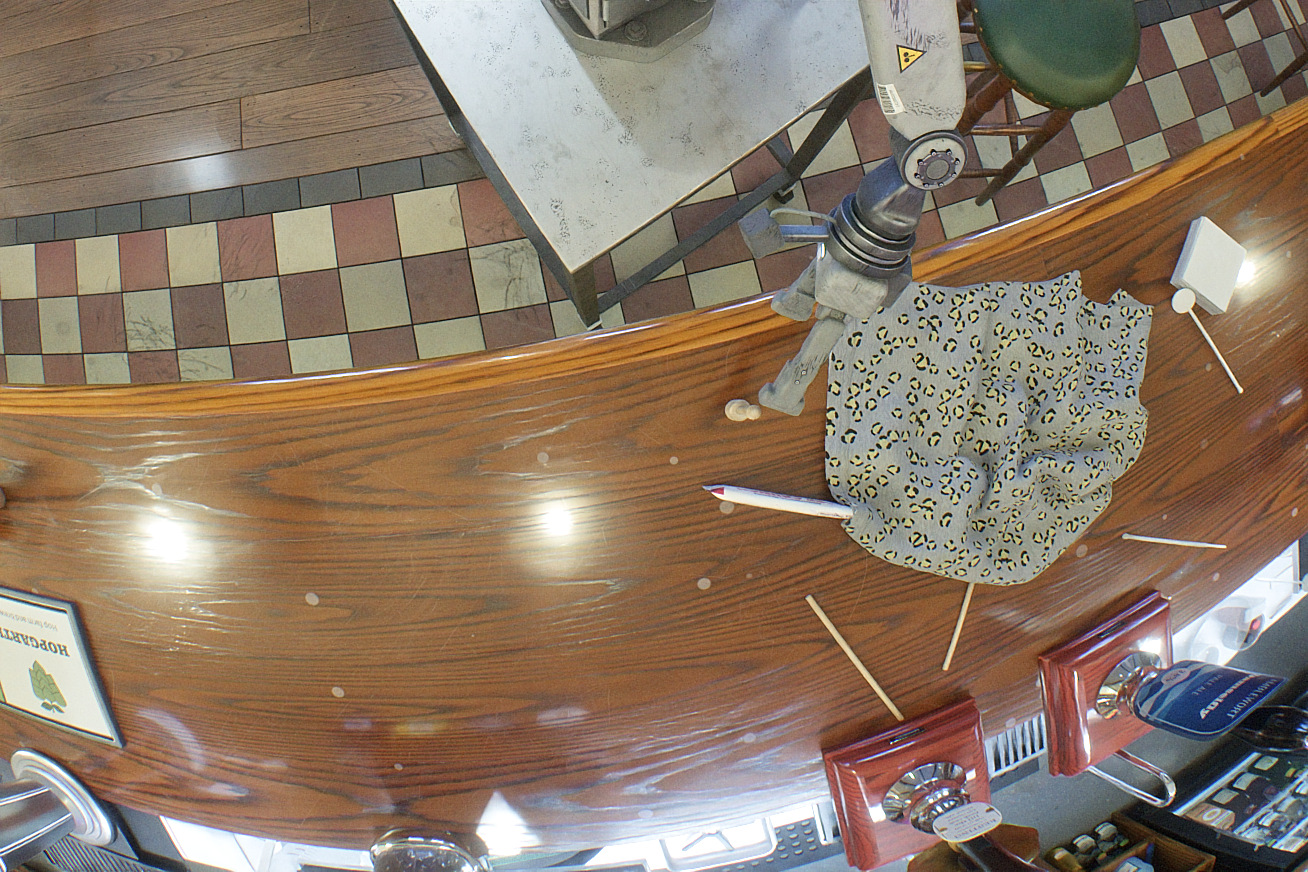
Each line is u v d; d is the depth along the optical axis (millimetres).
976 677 565
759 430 696
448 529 644
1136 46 1192
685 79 1019
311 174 1827
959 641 588
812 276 649
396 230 1779
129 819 409
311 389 696
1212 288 721
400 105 1908
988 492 634
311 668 561
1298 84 1986
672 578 631
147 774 448
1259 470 637
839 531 650
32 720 442
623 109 1000
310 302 1695
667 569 635
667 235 1796
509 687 571
